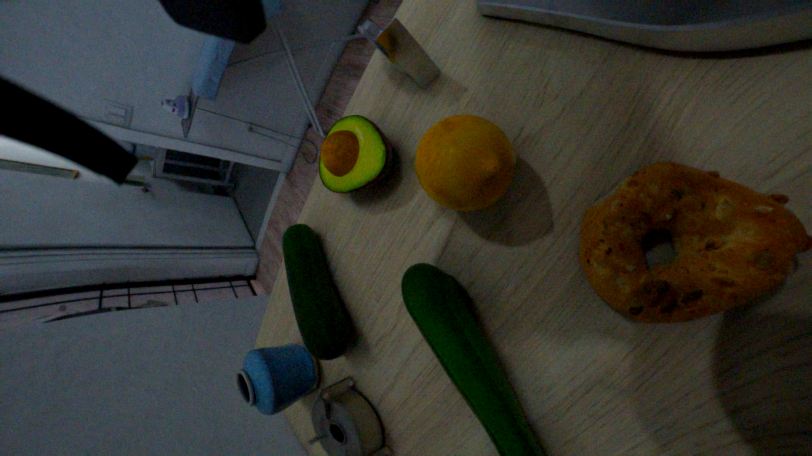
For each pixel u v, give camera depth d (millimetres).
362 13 1637
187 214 2083
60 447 206
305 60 1608
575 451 135
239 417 306
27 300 1116
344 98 1676
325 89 1815
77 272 1220
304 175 1895
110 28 878
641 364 121
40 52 832
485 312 181
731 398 99
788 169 94
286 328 333
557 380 149
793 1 89
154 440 229
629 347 126
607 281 118
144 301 1449
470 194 135
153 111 1135
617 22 119
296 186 1952
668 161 108
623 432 121
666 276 106
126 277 1449
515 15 165
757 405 96
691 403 106
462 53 199
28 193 1321
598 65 140
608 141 139
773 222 81
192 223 2040
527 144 169
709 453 103
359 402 231
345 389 245
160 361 302
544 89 161
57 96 887
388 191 238
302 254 257
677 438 108
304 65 1626
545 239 160
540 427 151
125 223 1554
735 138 101
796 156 93
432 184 145
